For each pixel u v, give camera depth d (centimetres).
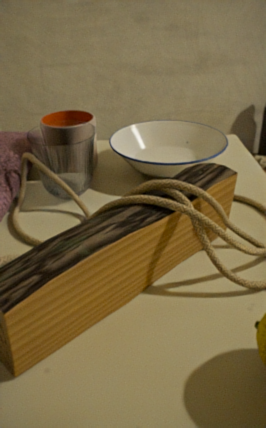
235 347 33.7
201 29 144.4
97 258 32.6
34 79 150.9
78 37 144.1
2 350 31.2
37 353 32.1
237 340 34.4
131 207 38.8
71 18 140.9
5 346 30.3
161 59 149.0
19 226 49.1
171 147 67.3
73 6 139.1
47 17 140.5
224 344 34.0
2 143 63.5
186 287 40.1
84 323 35.0
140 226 35.4
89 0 138.3
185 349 33.7
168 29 143.9
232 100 157.8
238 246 39.0
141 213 37.7
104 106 157.0
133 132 66.6
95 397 30.3
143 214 37.5
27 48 145.3
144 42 145.8
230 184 43.5
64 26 142.1
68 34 143.5
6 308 28.0
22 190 55.7
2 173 54.1
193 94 156.0
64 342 34.0
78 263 31.3
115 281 35.8
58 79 151.2
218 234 37.8
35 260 32.0
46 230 49.5
